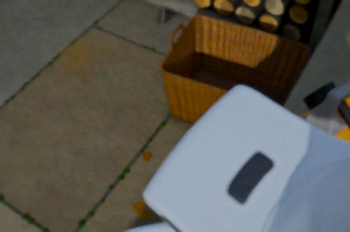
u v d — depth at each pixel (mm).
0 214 1417
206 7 1944
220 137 176
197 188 169
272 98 1750
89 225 1401
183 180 171
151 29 2038
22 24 2068
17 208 1437
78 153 1586
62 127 1662
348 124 644
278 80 1727
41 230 1385
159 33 2019
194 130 180
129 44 1969
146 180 1514
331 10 1548
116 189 1490
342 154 166
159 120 1688
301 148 169
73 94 1772
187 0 2006
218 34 1702
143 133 1647
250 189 164
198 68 1846
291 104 996
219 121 179
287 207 149
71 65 1881
